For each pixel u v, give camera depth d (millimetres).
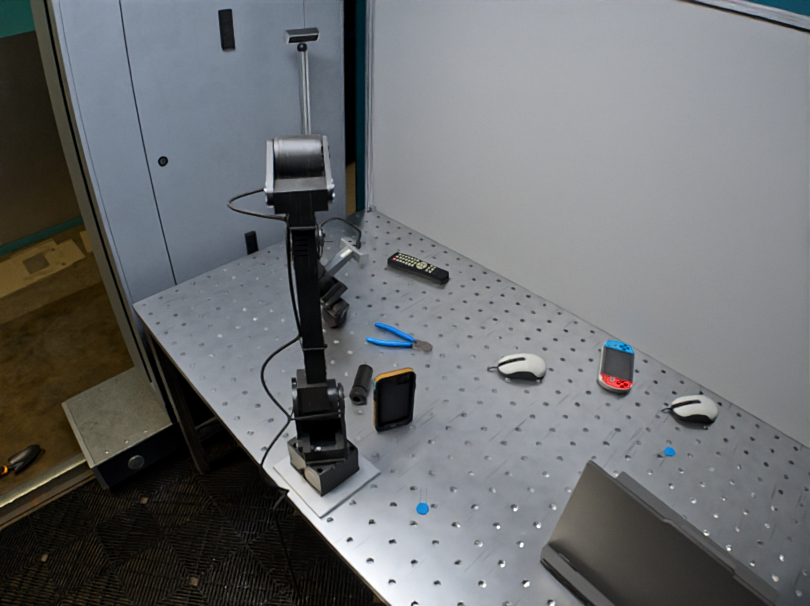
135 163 1191
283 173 673
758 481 897
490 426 1017
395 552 794
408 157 1537
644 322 1175
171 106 1188
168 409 1624
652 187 1029
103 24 973
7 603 1257
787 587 712
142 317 1249
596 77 1015
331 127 1577
